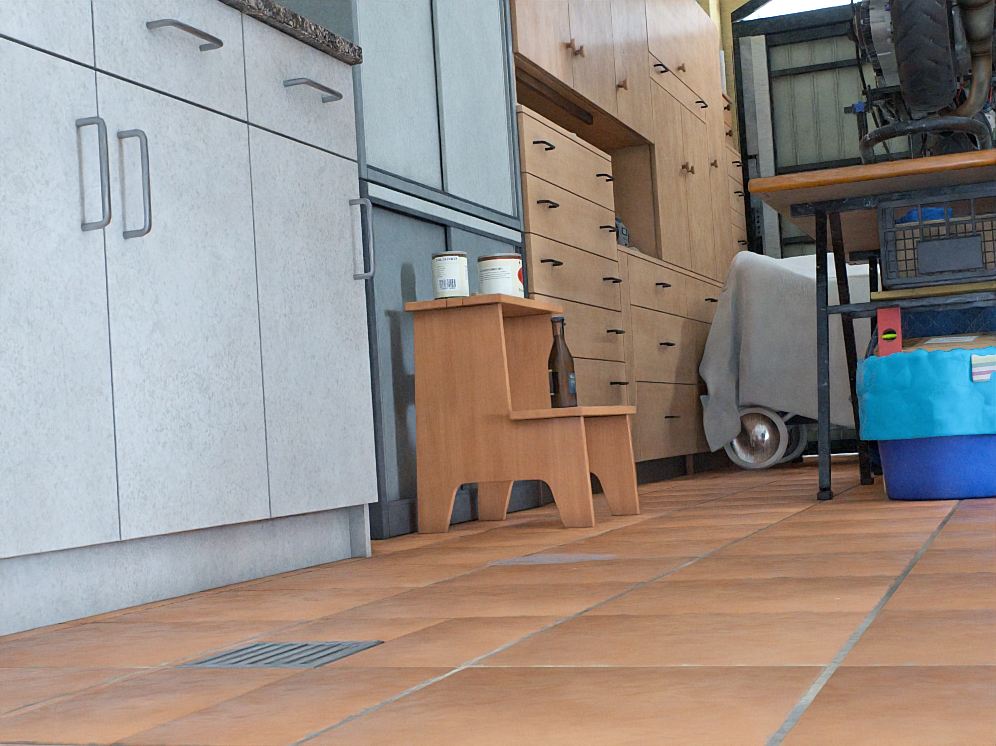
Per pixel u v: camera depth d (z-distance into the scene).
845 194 3.454
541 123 3.946
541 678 1.104
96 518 1.706
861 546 2.036
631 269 4.728
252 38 2.144
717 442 5.447
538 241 3.844
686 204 5.578
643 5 5.157
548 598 1.640
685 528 2.613
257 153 2.133
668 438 5.031
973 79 3.780
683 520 2.840
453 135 3.358
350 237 2.406
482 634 1.373
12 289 1.596
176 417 1.881
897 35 3.439
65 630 1.627
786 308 5.418
